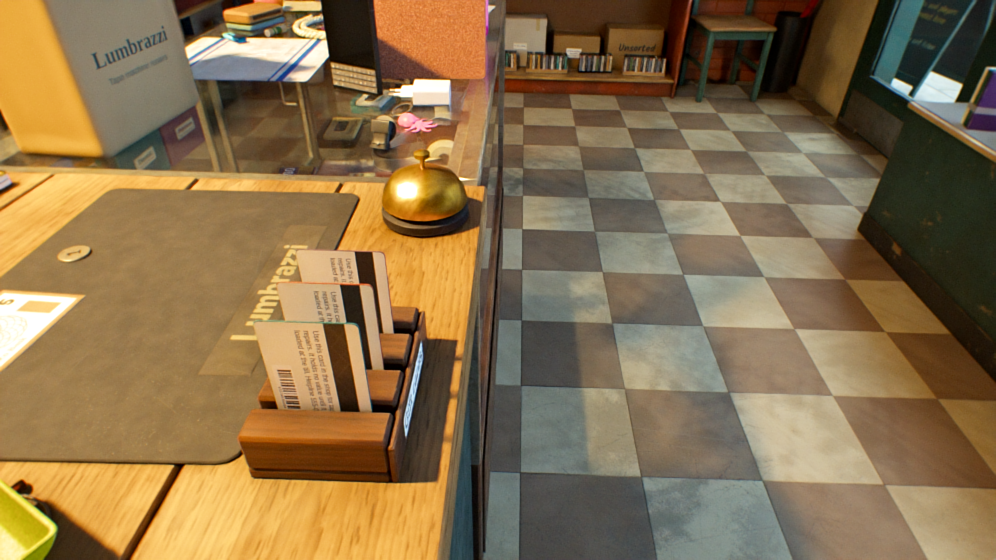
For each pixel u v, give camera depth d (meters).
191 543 0.300
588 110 3.662
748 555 1.305
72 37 0.613
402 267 0.508
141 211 0.573
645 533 1.343
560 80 3.858
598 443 1.550
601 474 1.471
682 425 1.606
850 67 3.496
